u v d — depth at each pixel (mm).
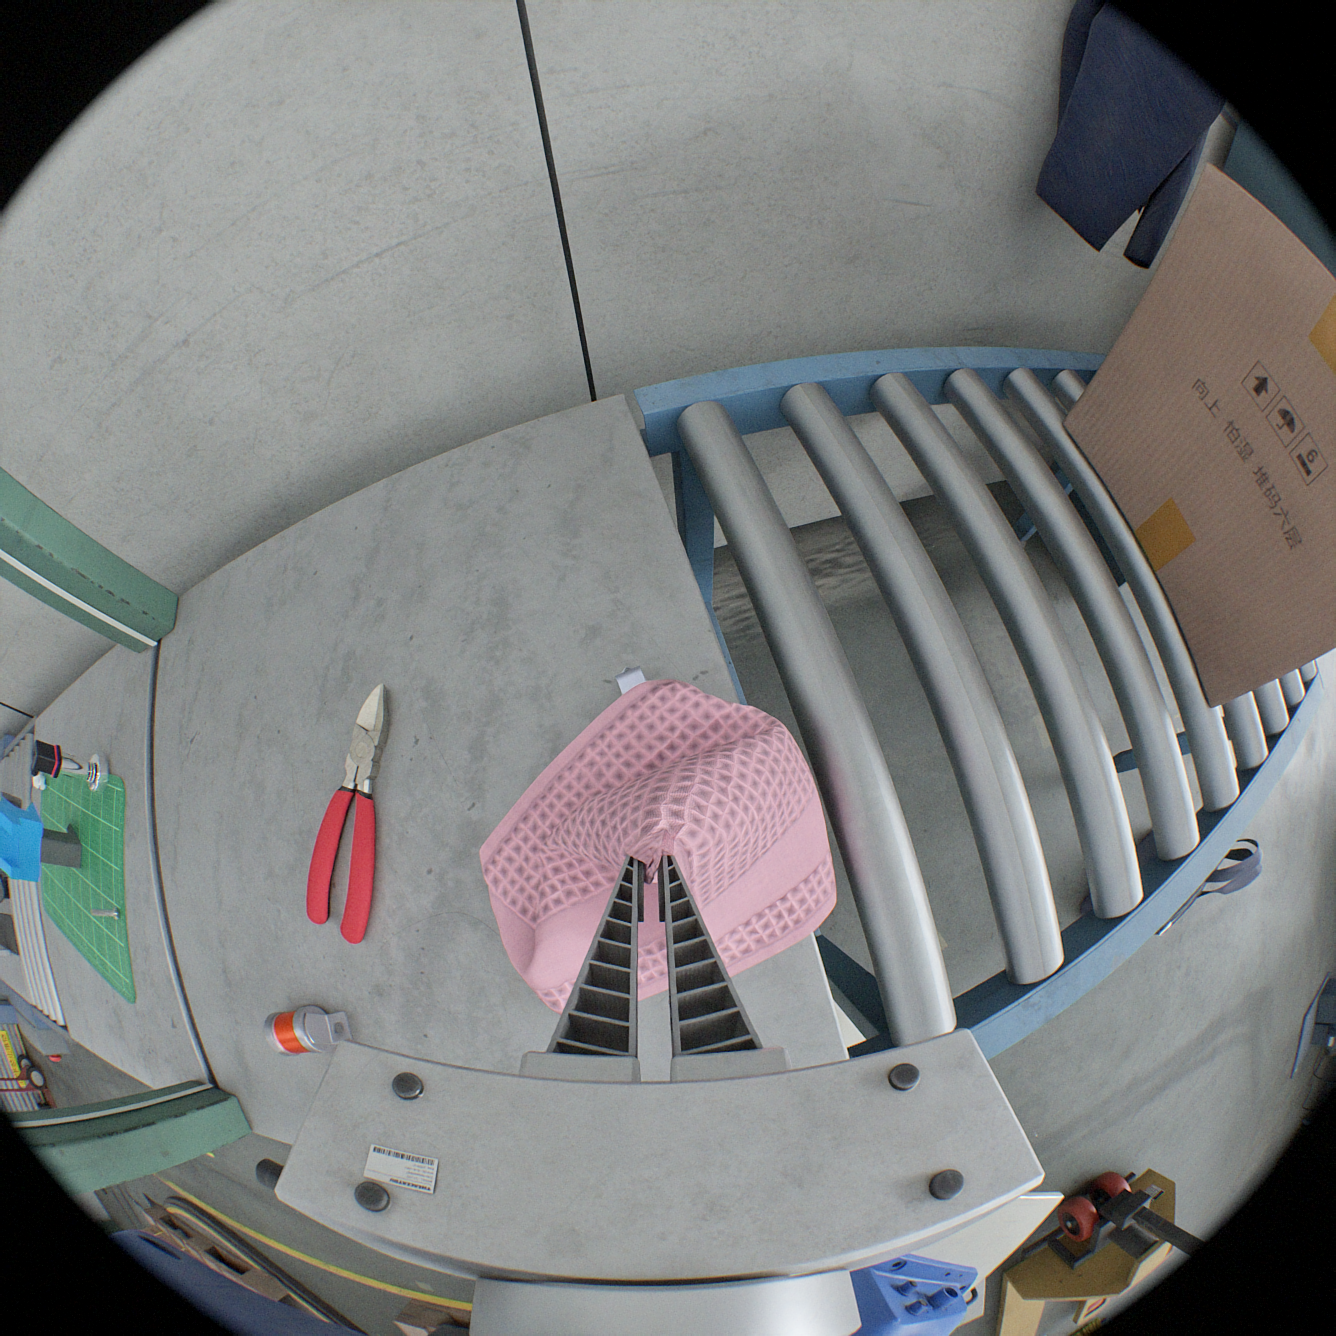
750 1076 71
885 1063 68
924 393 471
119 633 349
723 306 514
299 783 334
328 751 341
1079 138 173
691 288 480
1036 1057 638
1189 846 250
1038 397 416
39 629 416
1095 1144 473
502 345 488
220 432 406
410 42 124
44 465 239
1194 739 301
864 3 119
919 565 352
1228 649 249
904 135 281
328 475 558
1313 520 119
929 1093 59
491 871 298
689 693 311
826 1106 61
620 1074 85
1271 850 627
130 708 377
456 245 349
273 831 322
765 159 324
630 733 314
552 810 314
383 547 396
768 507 379
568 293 449
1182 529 278
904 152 304
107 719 377
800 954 275
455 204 305
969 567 1015
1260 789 249
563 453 410
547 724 335
